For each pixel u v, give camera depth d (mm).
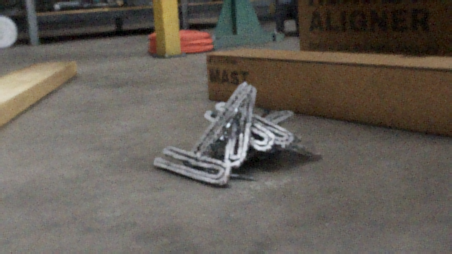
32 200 765
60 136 1134
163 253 580
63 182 835
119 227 654
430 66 961
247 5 3053
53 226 669
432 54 1235
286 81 1220
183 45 2688
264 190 749
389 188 728
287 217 654
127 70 2186
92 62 2575
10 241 633
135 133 1121
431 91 963
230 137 853
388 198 694
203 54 2635
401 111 1015
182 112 1303
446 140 936
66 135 1140
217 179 779
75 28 6731
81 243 616
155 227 648
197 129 1123
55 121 1287
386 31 1310
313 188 745
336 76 1114
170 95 1547
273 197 721
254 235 610
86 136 1121
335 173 801
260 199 717
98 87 1780
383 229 605
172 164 851
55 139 1111
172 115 1275
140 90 1667
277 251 569
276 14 3400
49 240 629
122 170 877
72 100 1562
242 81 1329
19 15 4071
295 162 865
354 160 857
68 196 772
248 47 2856
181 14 4625
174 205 714
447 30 1201
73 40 4350
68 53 3157
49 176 869
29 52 3404
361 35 1362
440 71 945
